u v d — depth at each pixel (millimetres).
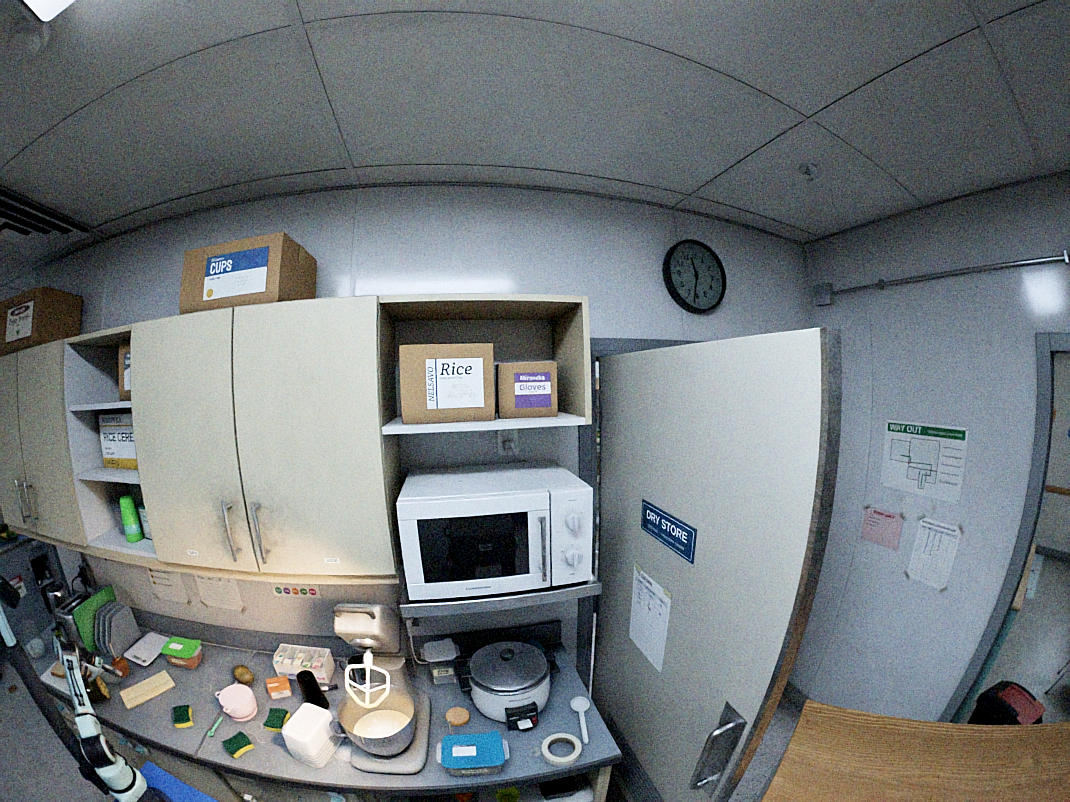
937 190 709
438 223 1187
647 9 435
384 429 886
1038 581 1062
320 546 840
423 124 821
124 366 737
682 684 772
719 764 559
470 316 1149
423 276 1188
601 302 1331
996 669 750
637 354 1043
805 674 1441
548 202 1267
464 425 929
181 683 737
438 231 1189
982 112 277
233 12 284
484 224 1222
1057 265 326
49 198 405
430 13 441
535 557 912
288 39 413
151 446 707
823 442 462
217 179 818
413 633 1240
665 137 889
